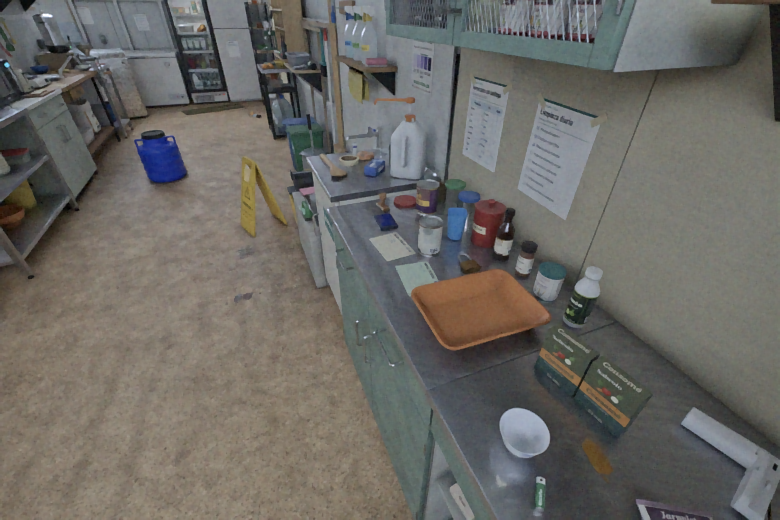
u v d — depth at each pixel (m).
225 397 1.713
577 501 0.580
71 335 2.029
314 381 1.790
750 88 0.587
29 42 4.301
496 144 1.215
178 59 6.561
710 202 0.673
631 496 0.586
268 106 4.812
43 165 3.039
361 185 1.557
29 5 4.342
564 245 1.030
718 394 0.731
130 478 1.416
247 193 2.835
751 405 0.681
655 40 0.506
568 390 0.733
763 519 0.537
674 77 0.685
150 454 1.493
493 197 1.294
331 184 1.564
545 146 1.017
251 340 2.007
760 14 0.555
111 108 5.097
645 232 0.801
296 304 2.253
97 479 1.413
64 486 1.391
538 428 0.639
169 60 6.291
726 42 0.560
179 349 1.951
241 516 1.313
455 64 1.445
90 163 3.732
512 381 0.766
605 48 0.493
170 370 1.838
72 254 2.689
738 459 0.618
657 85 0.715
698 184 0.685
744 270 0.647
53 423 1.601
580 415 0.702
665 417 0.700
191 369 1.844
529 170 1.096
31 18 4.465
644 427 0.683
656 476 0.611
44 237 2.884
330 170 1.642
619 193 0.839
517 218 1.196
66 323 2.105
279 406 1.677
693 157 0.683
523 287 0.954
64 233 2.936
